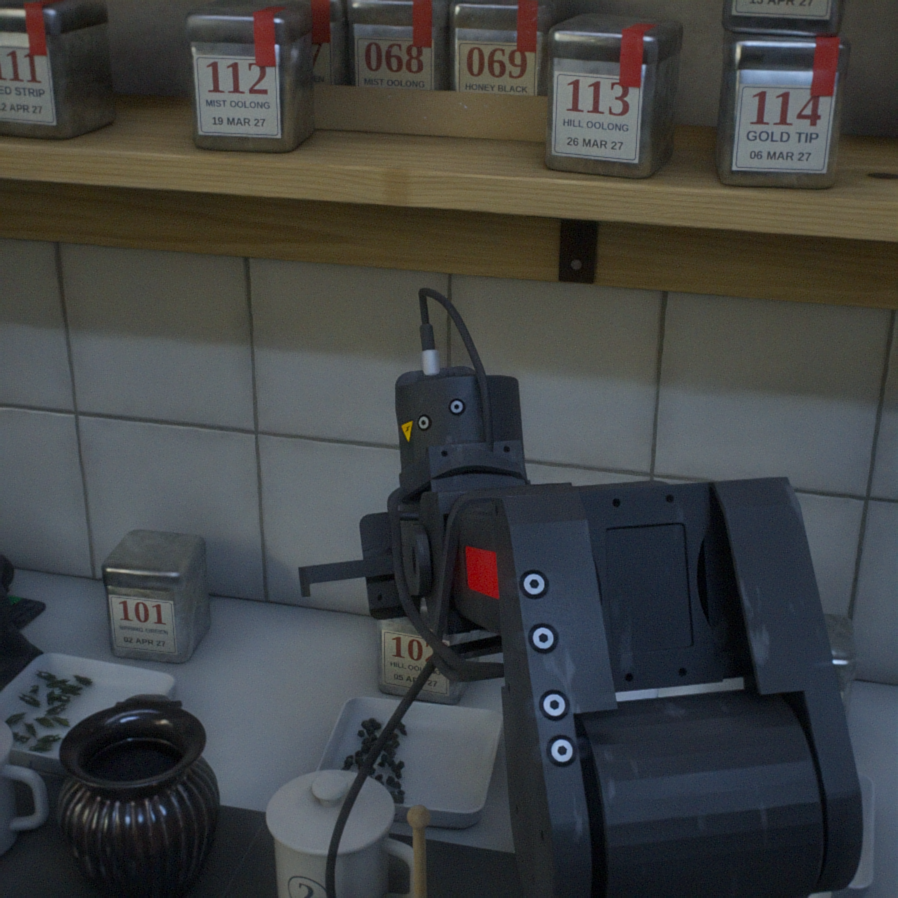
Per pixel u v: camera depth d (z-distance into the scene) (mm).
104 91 894
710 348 975
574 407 1017
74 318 1083
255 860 871
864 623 1032
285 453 1088
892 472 981
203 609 1092
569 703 376
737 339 968
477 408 686
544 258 971
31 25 840
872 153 855
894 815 915
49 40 841
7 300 1090
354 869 788
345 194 821
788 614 393
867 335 947
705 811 369
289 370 1058
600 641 383
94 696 1023
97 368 1096
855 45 885
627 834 365
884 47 881
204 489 1118
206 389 1081
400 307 1017
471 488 674
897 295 925
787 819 372
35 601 1140
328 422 1068
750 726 383
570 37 771
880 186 782
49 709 996
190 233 1025
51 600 1149
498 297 996
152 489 1130
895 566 1009
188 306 1056
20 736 960
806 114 756
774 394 978
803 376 968
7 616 1034
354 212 989
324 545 1113
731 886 374
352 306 1025
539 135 872
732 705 390
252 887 850
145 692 1025
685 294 964
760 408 985
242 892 846
